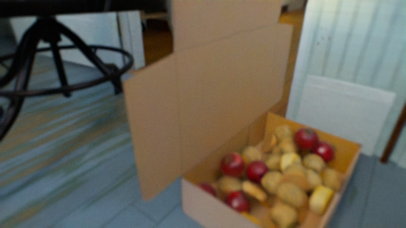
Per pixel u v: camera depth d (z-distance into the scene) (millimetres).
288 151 632
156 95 374
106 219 522
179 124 439
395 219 532
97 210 541
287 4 3231
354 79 677
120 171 647
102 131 805
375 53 627
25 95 530
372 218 534
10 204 551
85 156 696
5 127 547
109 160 683
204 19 403
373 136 689
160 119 396
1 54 1501
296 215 479
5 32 1928
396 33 588
